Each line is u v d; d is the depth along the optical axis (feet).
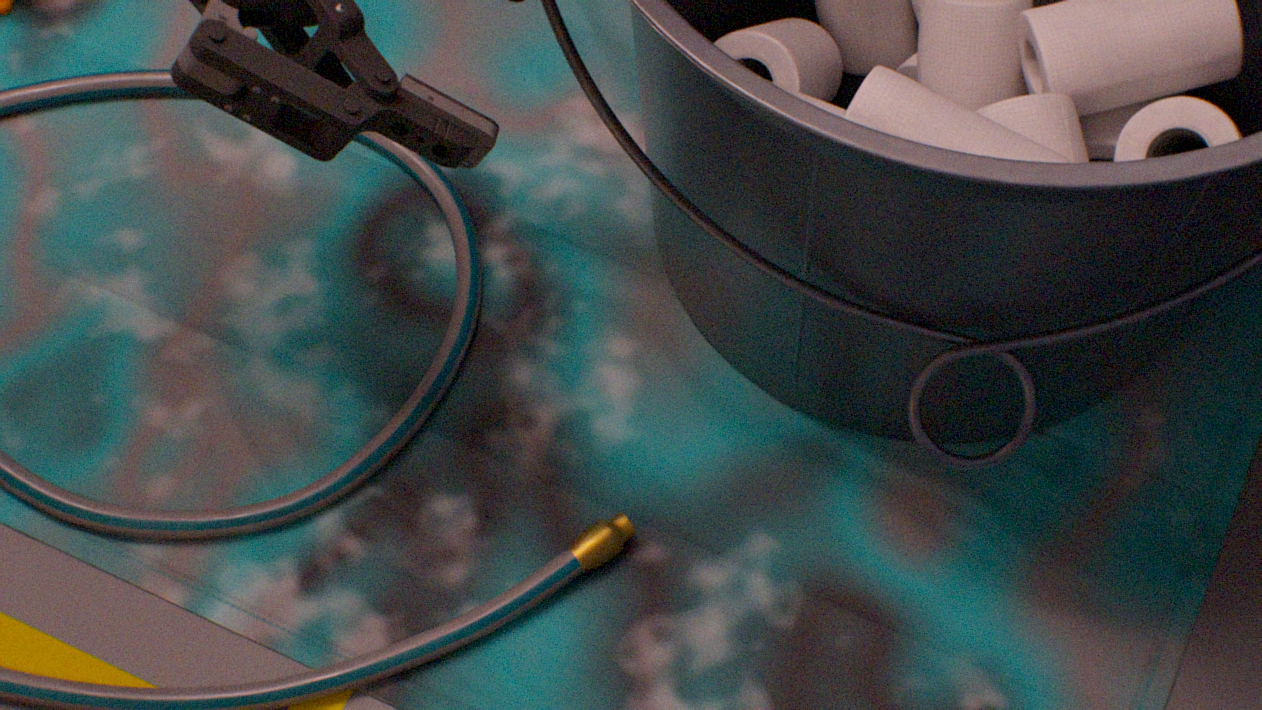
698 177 2.383
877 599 2.529
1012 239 2.161
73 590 2.520
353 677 2.426
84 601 2.512
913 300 2.309
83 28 3.009
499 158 2.892
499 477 2.613
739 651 2.488
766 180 2.240
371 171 2.876
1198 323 2.762
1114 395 2.697
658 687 2.461
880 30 2.839
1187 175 1.955
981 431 2.611
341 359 2.705
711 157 2.309
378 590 2.524
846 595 2.532
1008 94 2.606
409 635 2.492
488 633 2.482
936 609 2.524
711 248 2.491
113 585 2.525
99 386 2.676
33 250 2.792
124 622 2.498
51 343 2.711
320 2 2.112
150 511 2.541
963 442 2.638
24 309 2.739
